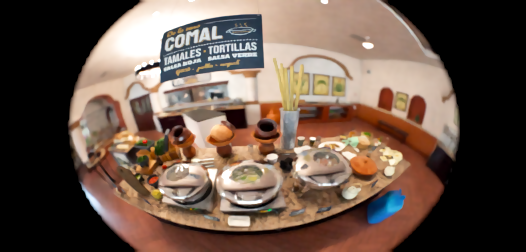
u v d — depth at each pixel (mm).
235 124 4046
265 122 1223
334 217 935
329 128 3920
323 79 4174
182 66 783
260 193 535
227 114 3846
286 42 3157
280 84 1019
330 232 761
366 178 730
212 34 676
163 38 562
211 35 680
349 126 4033
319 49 3457
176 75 812
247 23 660
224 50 780
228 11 1071
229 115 3877
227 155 1196
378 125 3714
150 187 638
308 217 517
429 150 1023
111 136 2255
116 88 2287
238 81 3941
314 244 631
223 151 1154
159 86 3428
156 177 717
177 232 671
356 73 4020
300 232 870
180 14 714
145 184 649
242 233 832
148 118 4002
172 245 385
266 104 4381
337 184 523
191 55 748
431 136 999
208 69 845
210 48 749
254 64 878
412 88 1609
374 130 3535
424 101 1197
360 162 821
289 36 2569
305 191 707
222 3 753
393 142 2505
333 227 829
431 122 999
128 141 1297
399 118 2546
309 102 4309
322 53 3547
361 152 1117
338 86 4367
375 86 3462
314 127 4055
